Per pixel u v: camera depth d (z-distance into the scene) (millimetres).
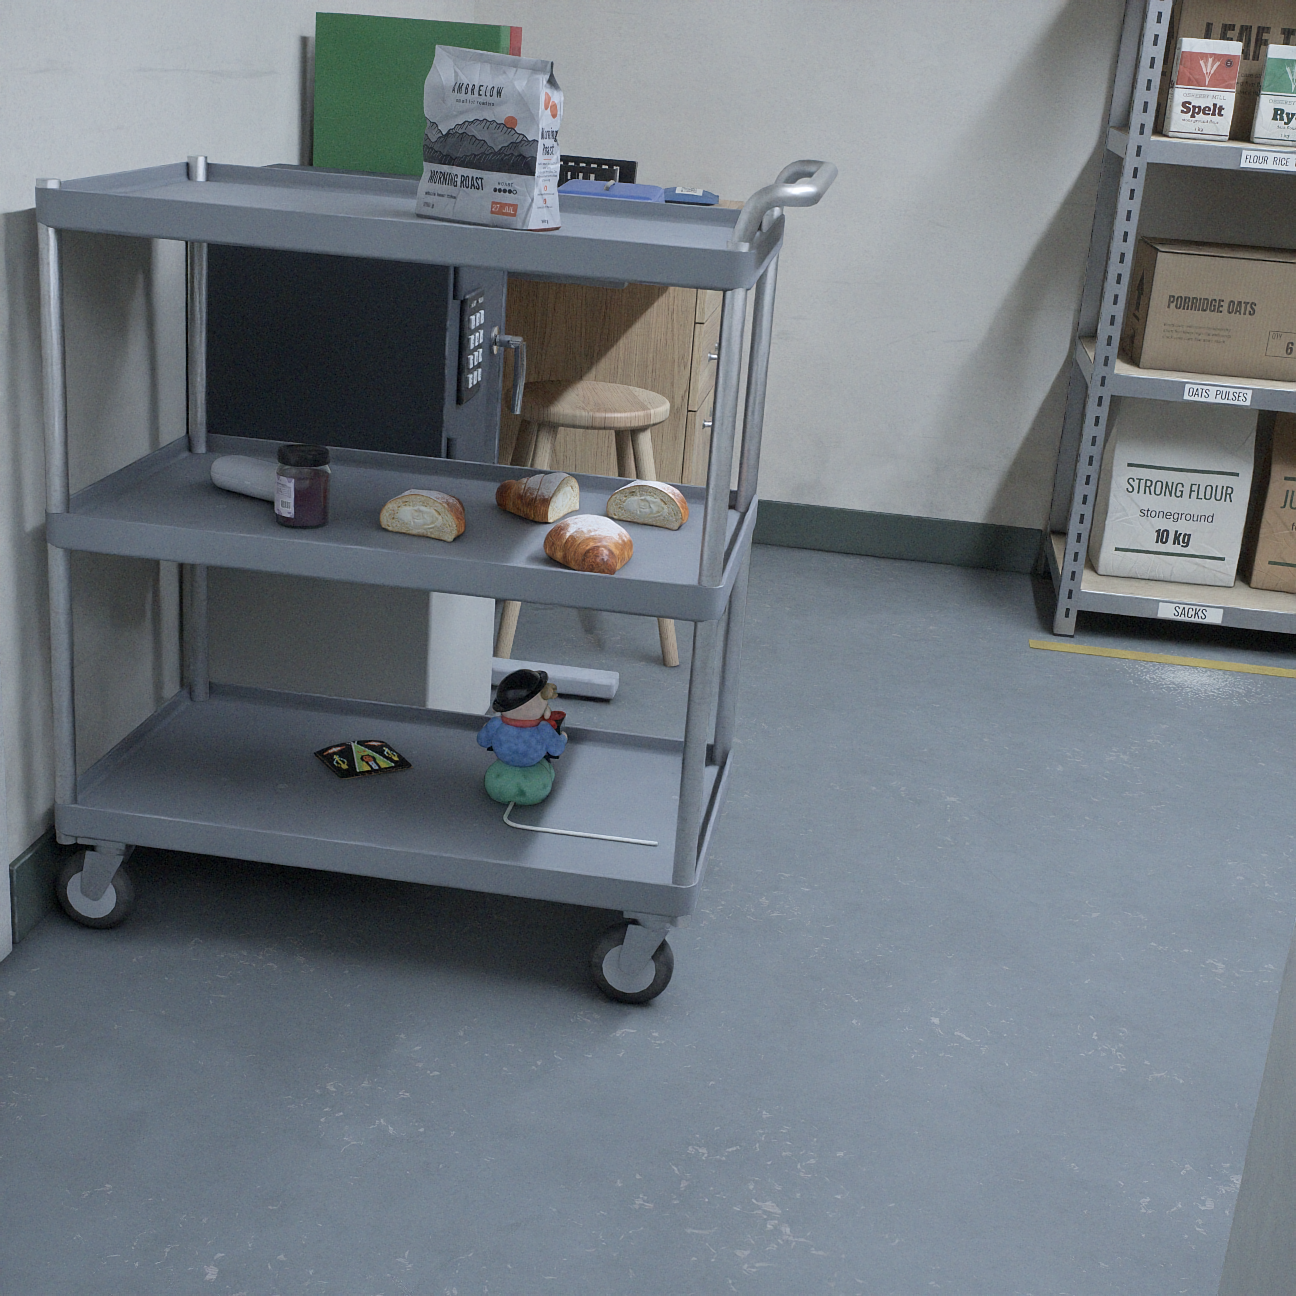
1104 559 3681
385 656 2569
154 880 2358
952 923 2406
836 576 3911
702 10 3794
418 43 2786
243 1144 1832
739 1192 1817
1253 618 3556
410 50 2791
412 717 2528
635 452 3212
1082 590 3589
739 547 2116
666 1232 1748
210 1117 1872
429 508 2117
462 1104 1927
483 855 2149
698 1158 1866
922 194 3841
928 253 3876
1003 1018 2180
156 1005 2070
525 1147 1862
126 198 1911
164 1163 1793
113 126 2203
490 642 2963
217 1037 2016
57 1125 1840
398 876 2108
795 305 3950
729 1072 2024
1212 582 3674
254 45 2631
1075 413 3926
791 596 3748
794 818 2691
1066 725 3146
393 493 2309
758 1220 1776
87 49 2111
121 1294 1610
